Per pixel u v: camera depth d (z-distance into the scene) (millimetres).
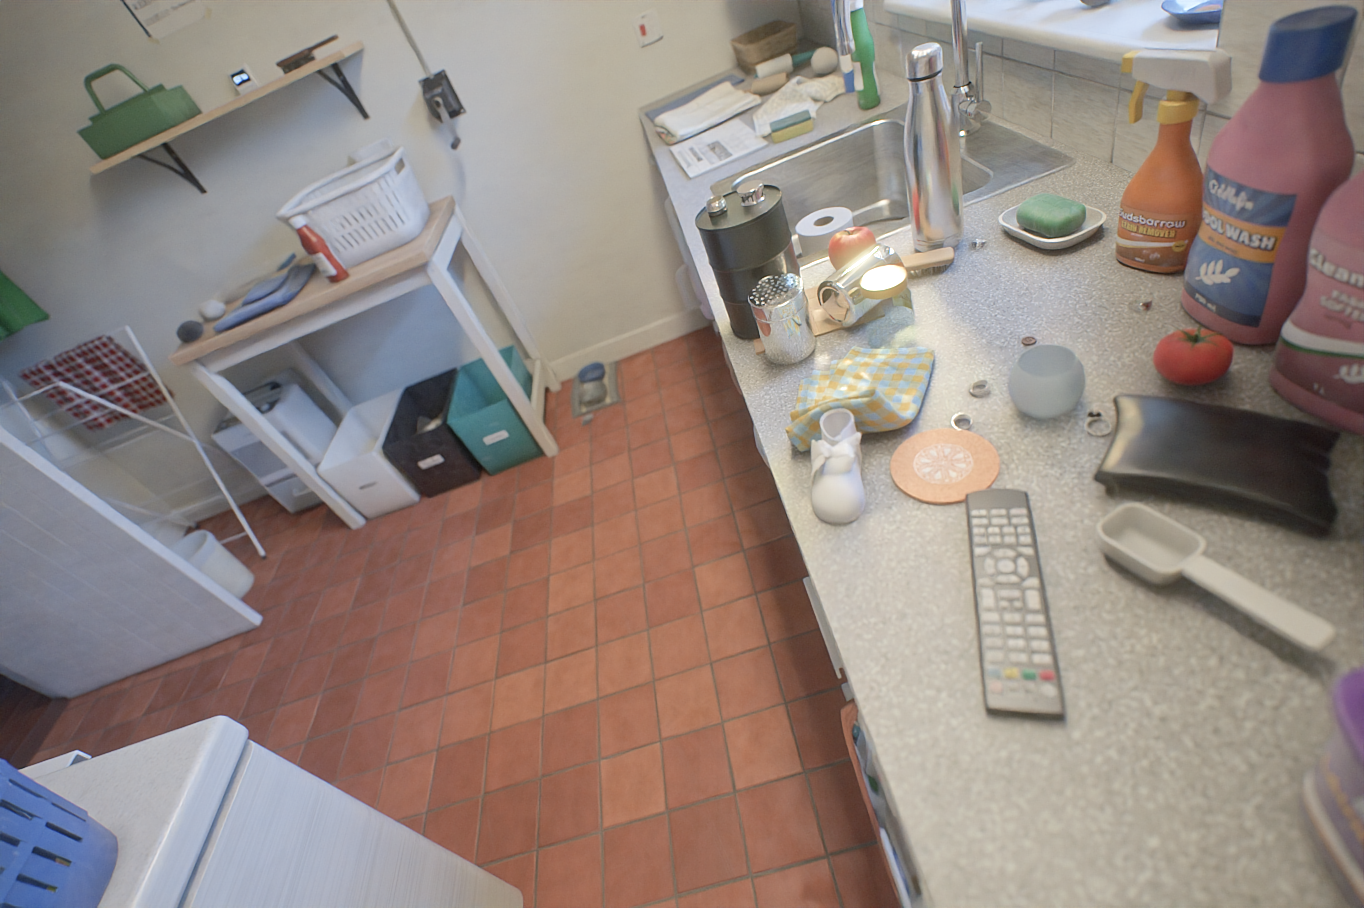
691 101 2008
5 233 2227
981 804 413
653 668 1633
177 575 2103
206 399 2722
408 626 2054
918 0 1317
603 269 2588
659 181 2401
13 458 1755
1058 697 431
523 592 1989
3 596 2040
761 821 1286
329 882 874
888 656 505
